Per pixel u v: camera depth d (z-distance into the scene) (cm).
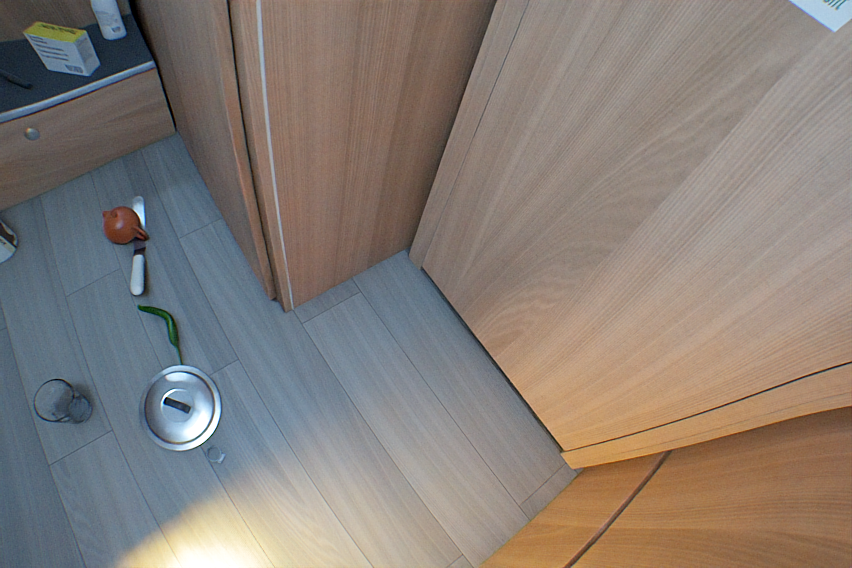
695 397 50.0
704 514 40.7
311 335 90.3
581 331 63.8
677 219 42.4
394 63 51.0
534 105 51.2
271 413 80.9
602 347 61.4
